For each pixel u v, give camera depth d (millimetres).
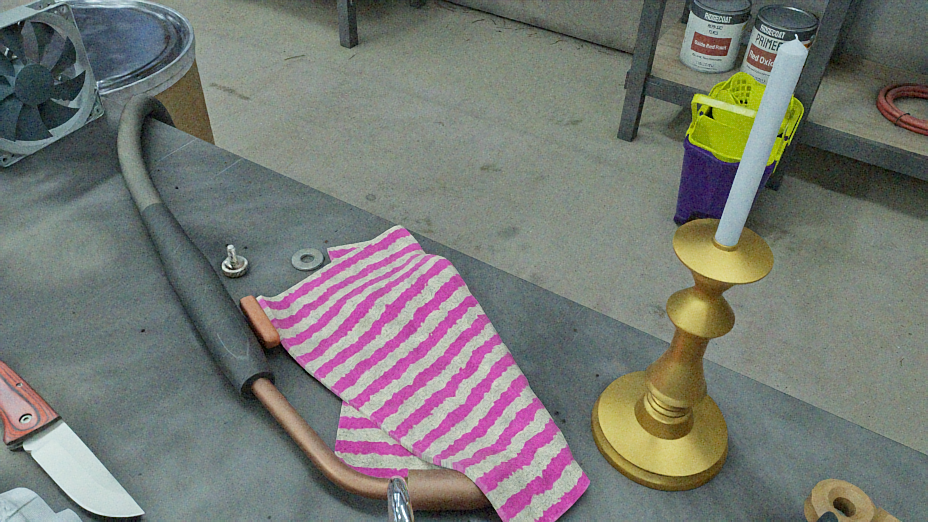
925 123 1989
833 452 475
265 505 435
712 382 515
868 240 2008
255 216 637
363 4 3073
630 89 2234
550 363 524
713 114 1941
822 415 497
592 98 2543
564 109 2481
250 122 2358
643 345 539
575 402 499
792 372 1649
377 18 2974
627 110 2280
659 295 1821
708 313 394
